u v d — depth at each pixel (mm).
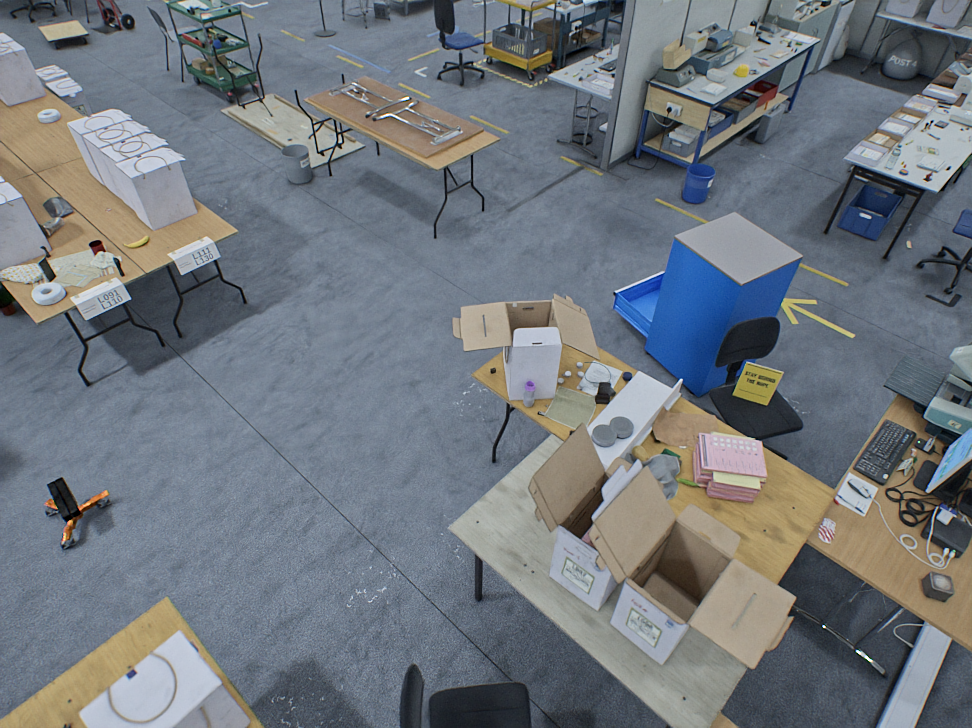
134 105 7579
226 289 5276
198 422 4308
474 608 3466
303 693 3152
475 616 3436
